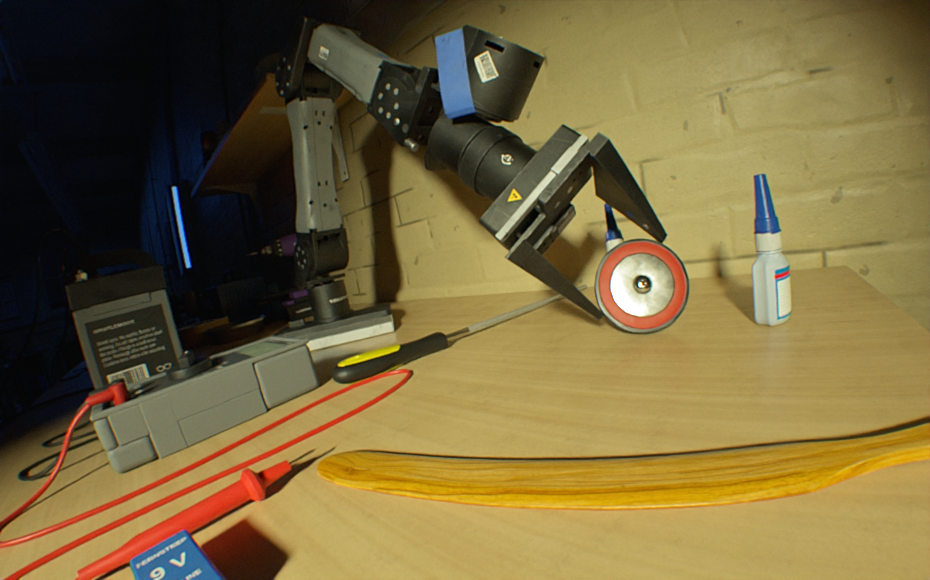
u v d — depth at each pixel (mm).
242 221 1365
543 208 260
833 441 99
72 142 3606
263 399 277
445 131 304
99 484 173
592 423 179
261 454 199
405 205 754
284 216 1137
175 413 221
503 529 120
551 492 127
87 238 6344
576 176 260
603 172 261
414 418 229
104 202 6270
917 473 73
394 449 194
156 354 402
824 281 287
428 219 721
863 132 275
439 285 742
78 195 4939
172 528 120
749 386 167
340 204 906
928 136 229
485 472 149
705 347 231
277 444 218
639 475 122
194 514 129
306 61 426
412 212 745
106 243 6685
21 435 275
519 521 123
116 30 2292
